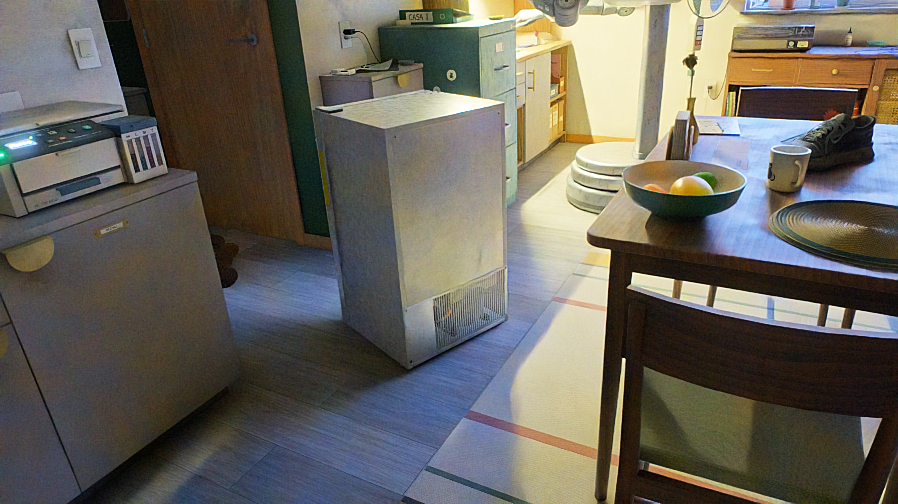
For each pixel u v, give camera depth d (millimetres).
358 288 2185
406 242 1896
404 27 3030
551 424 1797
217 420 1900
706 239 1163
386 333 2115
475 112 1920
